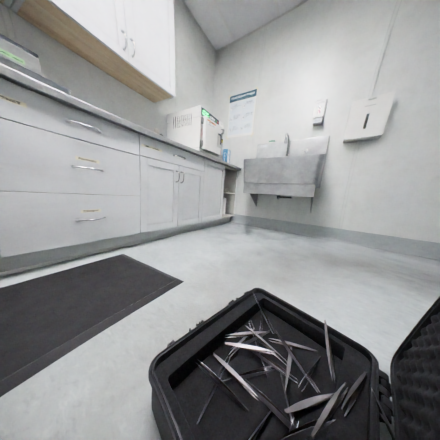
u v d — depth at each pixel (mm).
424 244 1670
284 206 2284
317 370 452
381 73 1740
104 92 1521
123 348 510
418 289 1023
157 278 859
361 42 1805
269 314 623
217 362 444
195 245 1436
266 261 1200
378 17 1747
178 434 289
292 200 2223
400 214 1727
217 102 2720
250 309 589
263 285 881
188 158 1635
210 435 330
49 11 1104
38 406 401
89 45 1274
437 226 1627
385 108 1654
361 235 1883
